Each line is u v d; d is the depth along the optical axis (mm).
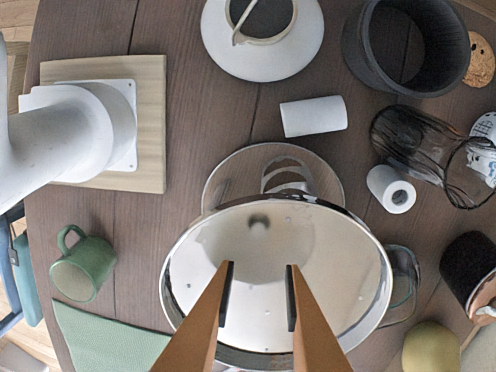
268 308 279
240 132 450
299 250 260
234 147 456
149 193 485
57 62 420
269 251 262
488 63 375
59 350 625
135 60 414
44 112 297
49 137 279
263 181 381
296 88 427
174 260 271
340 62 413
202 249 266
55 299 568
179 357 72
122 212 497
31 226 522
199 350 75
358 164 451
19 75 592
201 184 475
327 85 423
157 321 559
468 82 393
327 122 394
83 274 506
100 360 613
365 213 472
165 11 408
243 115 443
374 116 430
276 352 296
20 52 556
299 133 408
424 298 510
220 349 299
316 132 409
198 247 265
